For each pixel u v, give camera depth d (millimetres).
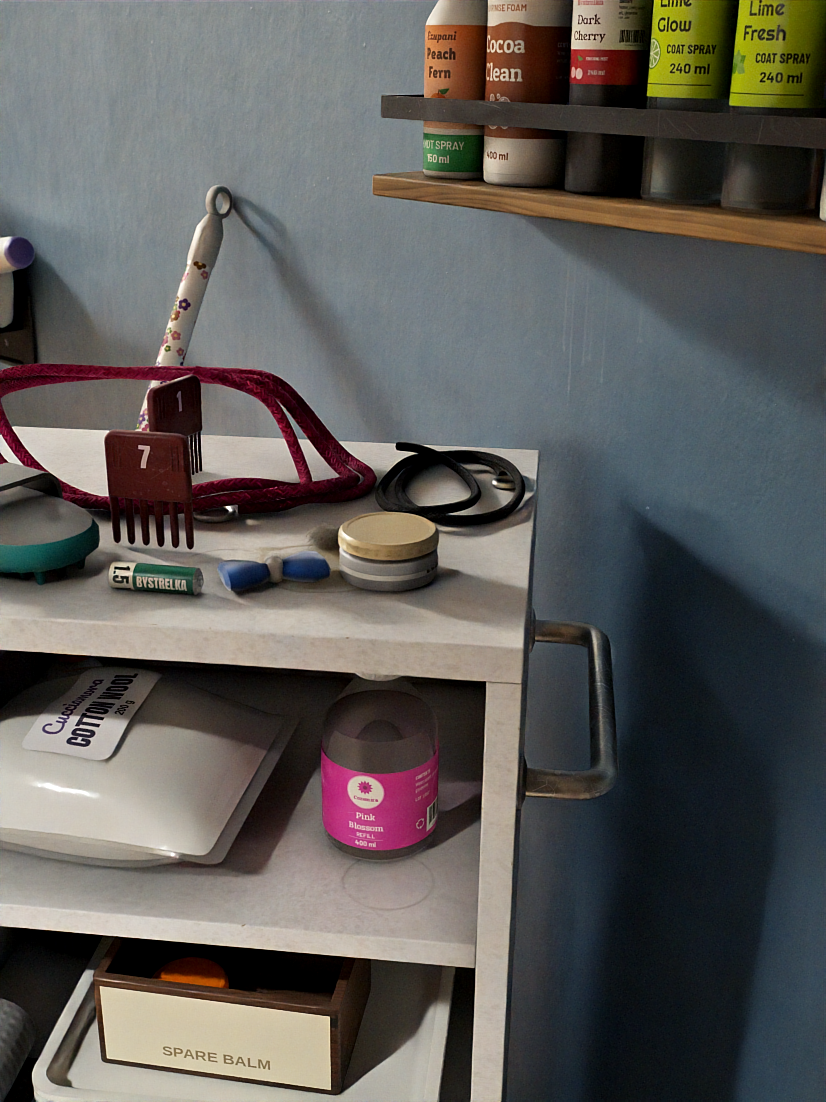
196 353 1259
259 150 1107
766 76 654
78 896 741
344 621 644
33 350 1503
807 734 840
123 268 1319
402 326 1029
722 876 925
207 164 1168
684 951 972
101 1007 829
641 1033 1030
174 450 706
